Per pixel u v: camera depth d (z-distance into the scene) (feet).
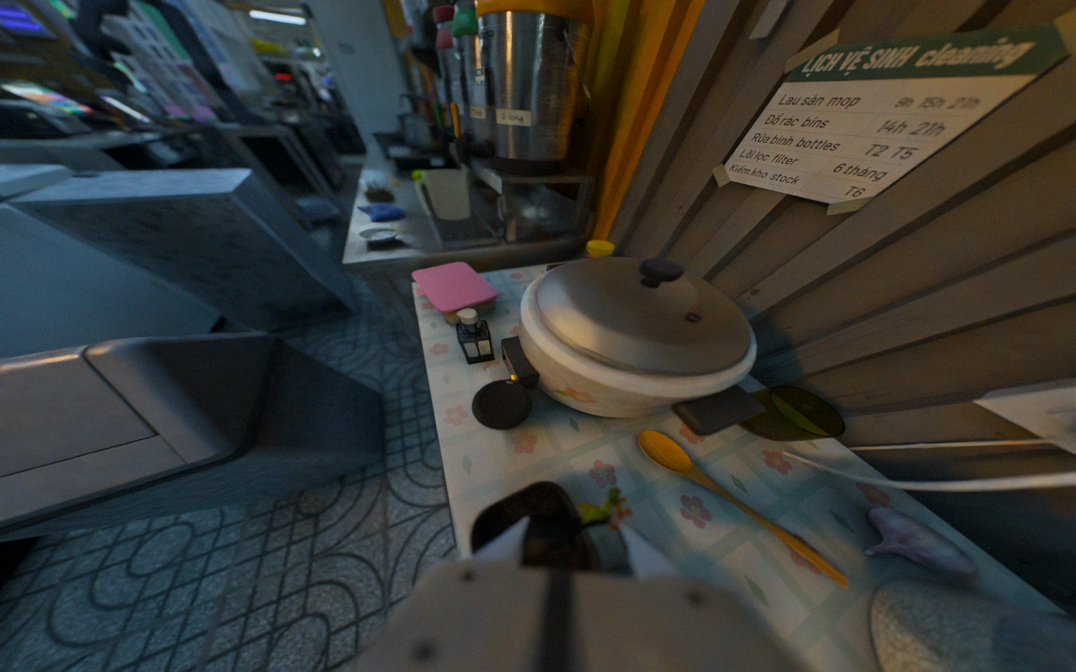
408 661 0.235
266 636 1.922
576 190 2.331
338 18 6.220
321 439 1.994
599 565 0.576
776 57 0.924
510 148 1.583
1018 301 0.674
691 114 1.278
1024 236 0.670
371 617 2.022
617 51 1.496
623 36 1.444
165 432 1.168
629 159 1.749
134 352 1.106
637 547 0.473
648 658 0.238
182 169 5.267
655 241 1.701
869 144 0.803
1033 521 0.761
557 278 0.876
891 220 0.814
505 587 0.329
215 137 5.743
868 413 1.026
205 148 5.325
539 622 0.256
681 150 1.409
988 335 0.763
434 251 1.910
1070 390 0.599
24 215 2.582
